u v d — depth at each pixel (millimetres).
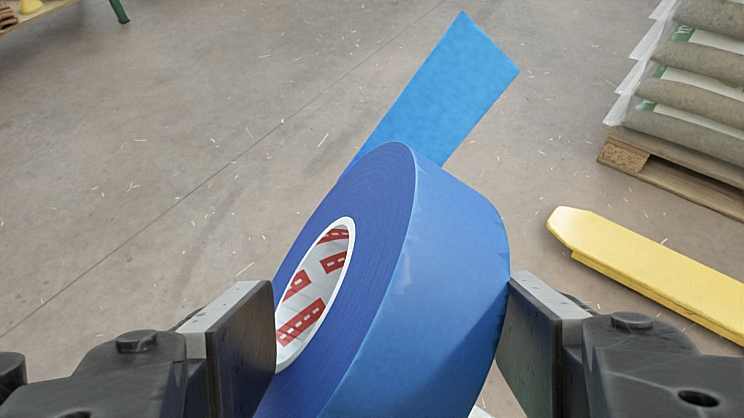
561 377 70
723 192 1562
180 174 1759
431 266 85
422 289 82
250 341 88
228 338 76
